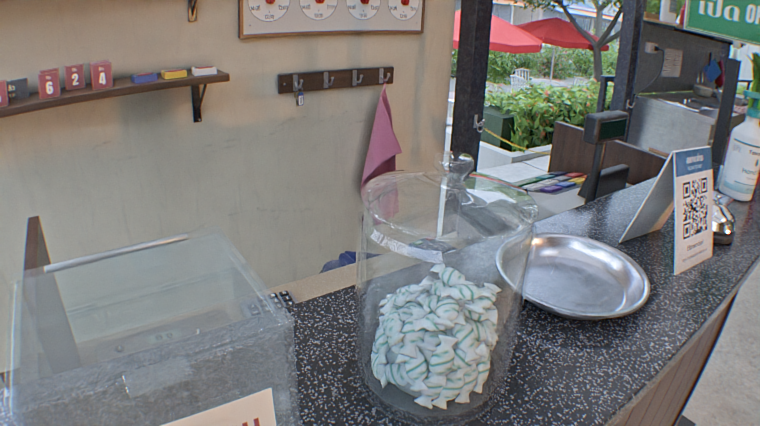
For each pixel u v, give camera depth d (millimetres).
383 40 1894
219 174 1705
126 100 1419
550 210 983
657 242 605
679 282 511
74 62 1275
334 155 1961
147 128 1493
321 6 1675
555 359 397
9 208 1291
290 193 1906
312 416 334
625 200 738
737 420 1509
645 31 2880
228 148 1690
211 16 1480
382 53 1914
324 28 1716
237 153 1717
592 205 713
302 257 2051
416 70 2041
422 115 2150
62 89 1244
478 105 2144
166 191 1608
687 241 534
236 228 1821
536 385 368
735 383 1698
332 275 1050
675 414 1099
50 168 1339
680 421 1526
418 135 2178
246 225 1842
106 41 1312
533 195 1078
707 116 2638
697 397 1651
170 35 1426
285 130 1795
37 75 1218
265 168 1804
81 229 1467
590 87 5836
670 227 651
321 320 439
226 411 210
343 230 2126
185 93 1527
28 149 1275
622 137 913
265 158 1789
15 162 1261
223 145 1674
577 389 362
